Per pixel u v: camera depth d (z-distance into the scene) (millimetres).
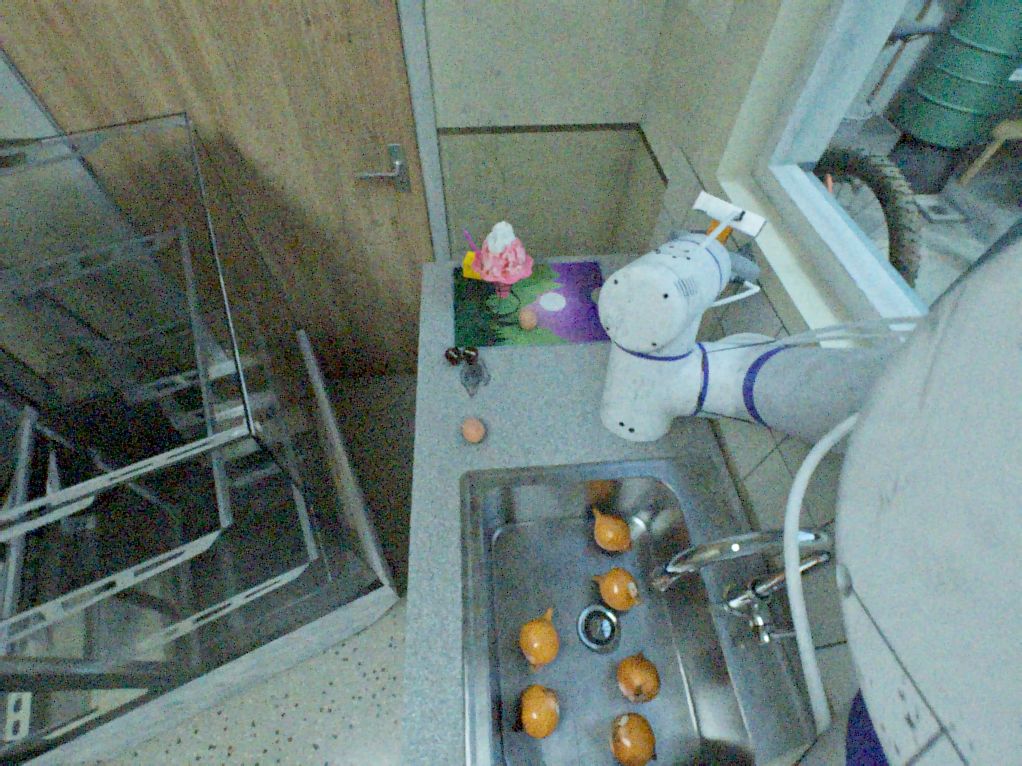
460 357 1077
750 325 825
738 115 831
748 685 704
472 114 1267
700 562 507
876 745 122
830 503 655
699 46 955
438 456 927
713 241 595
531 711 765
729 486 896
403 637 1540
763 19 747
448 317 1152
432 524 846
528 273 1059
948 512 86
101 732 1145
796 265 763
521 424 973
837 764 139
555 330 1127
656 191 1221
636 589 887
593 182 1458
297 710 1420
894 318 386
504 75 1196
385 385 2143
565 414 989
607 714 821
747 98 809
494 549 987
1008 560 75
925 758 87
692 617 827
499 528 1012
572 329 1129
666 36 1108
